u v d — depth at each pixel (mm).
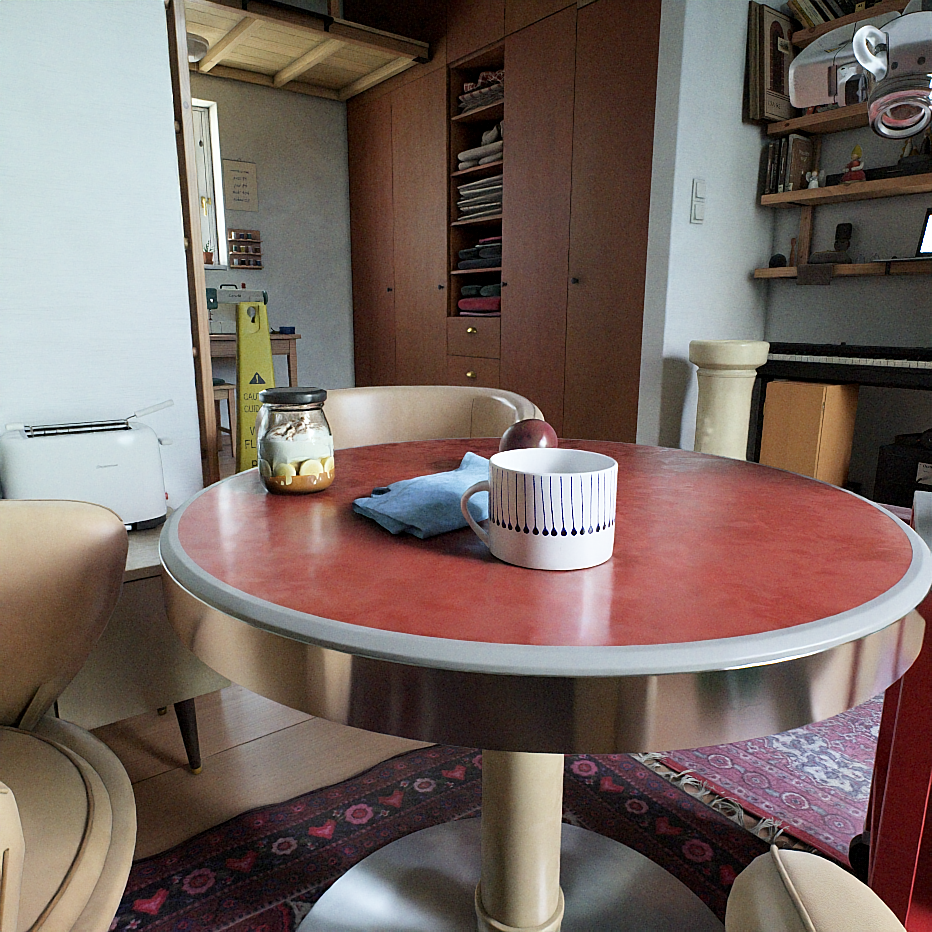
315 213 4816
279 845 1166
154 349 1485
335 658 433
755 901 277
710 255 2889
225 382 4647
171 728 1505
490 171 3871
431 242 4216
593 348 3288
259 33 3768
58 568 780
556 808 817
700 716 415
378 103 4483
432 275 4251
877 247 2805
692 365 2948
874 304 2841
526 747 413
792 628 440
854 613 463
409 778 1337
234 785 1324
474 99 3802
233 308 4594
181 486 1570
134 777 1346
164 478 1545
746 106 2859
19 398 1354
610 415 3258
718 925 1001
